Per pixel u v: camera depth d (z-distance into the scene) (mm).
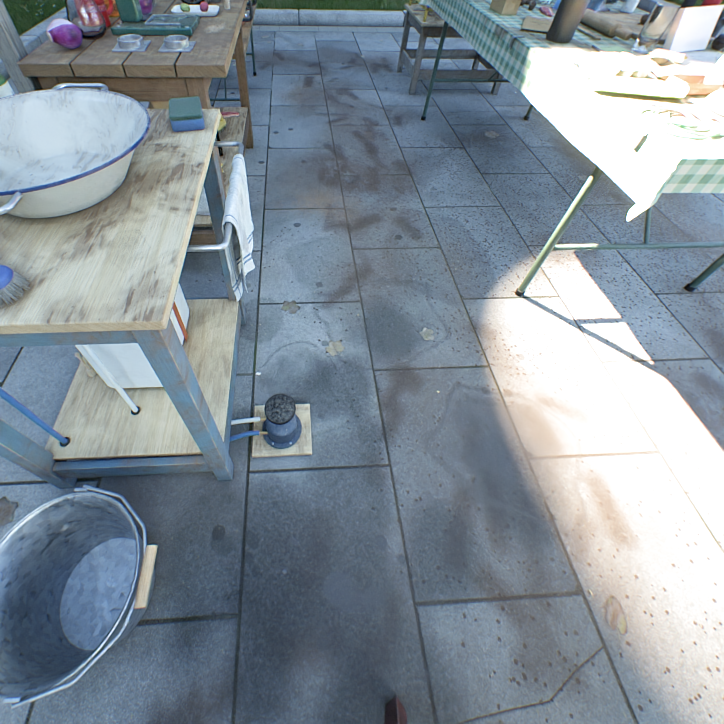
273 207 1864
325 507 991
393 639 824
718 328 1422
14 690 590
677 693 780
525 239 1745
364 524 968
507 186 2039
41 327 454
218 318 1219
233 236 823
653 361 1320
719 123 960
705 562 932
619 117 986
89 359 913
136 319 457
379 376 1254
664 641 833
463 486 1034
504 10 1642
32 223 572
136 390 1046
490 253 1675
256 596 867
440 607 863
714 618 861
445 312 1443
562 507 1006
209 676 780
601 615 860
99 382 1059
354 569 905
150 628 827
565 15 1335
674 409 1200
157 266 518
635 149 942
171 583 879
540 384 1248
